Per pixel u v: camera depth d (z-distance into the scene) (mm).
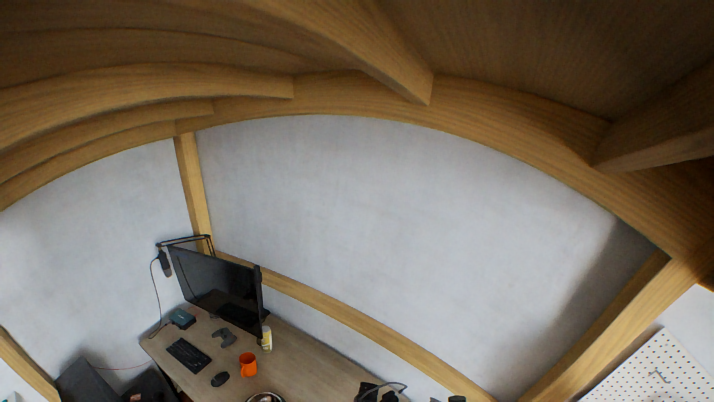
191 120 588
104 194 742
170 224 1133
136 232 1015
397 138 415
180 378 1223
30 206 500
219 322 1440
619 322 227
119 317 1258
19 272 638
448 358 855
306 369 1232
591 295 299
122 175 737
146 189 883
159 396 1422
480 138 229
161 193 959
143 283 1253
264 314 1453
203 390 1179
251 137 664
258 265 1194
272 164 733
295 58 210
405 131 383
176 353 1286
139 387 1497
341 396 1145
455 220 502
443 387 963
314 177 689
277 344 1326
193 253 935
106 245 934
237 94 302
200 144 804
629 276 179
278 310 1440
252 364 1144
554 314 431
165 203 1019
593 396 405
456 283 642
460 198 442
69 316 992
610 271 219
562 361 459
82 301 1010
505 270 487
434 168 424
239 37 125
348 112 356
